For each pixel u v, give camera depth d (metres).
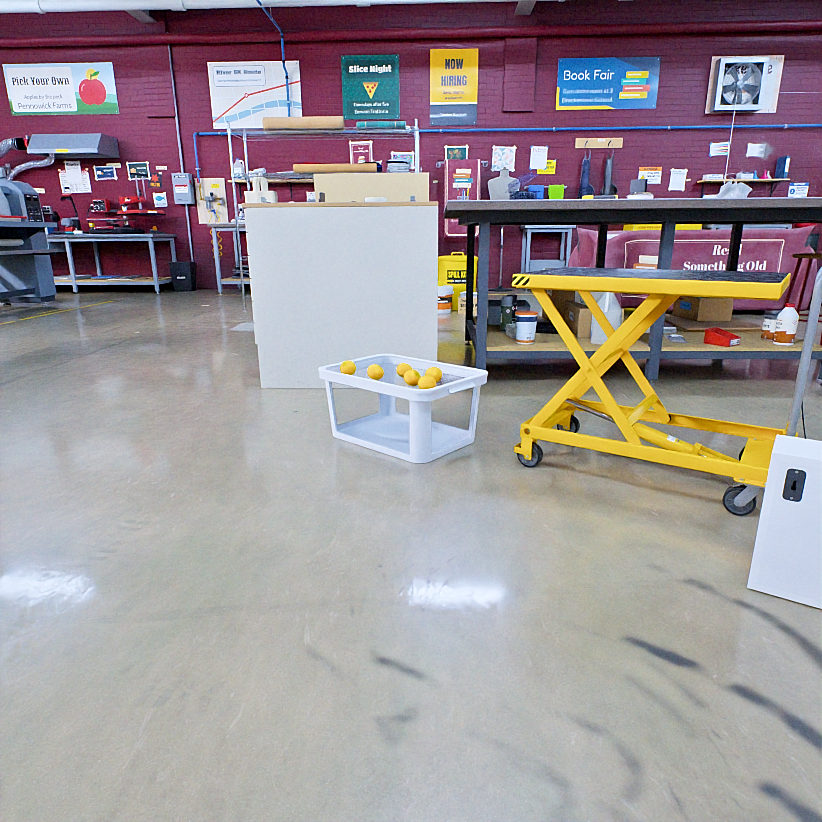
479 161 7.637
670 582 1.314
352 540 1.503
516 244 8.236
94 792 0.826
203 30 7.619
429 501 1.719
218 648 1.113
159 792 0.826
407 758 0.877
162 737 0.916
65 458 2.070
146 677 1.041
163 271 8.544
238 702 0.984
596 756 0.878
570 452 2.096
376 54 7.619
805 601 1.226
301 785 0.835
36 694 1.004
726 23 7.213
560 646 1.112
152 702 0.985
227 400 2.785
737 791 0.822
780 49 7.421
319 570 1.369
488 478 1.878
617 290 1.636
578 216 2.776
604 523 1.582
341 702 0.983
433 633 1.151
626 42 7.467
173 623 1.185
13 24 7.688
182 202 8.125
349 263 2.804
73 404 2.735
